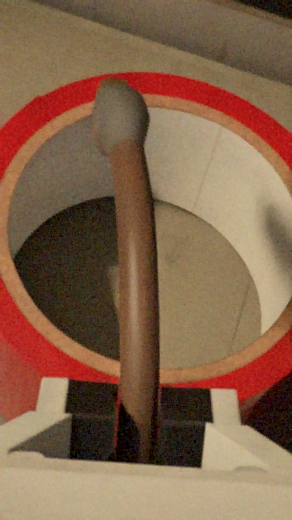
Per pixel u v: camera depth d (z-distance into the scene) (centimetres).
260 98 40.3
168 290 36.6
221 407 22.7
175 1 39.7
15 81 39.2
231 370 30.3
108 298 36.2
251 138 33.6
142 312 22.8
